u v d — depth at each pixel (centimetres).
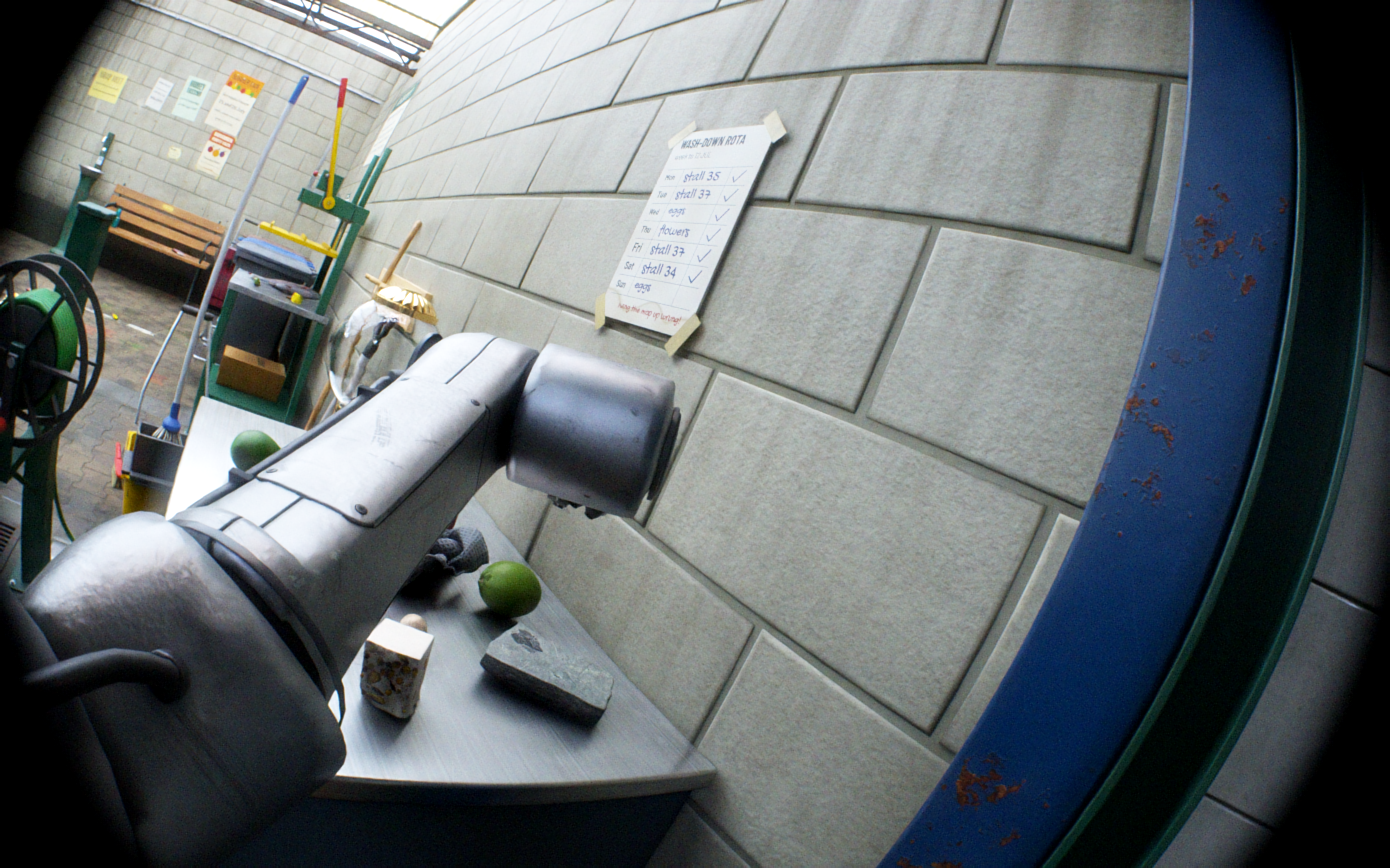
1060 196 46.3
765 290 69.4
